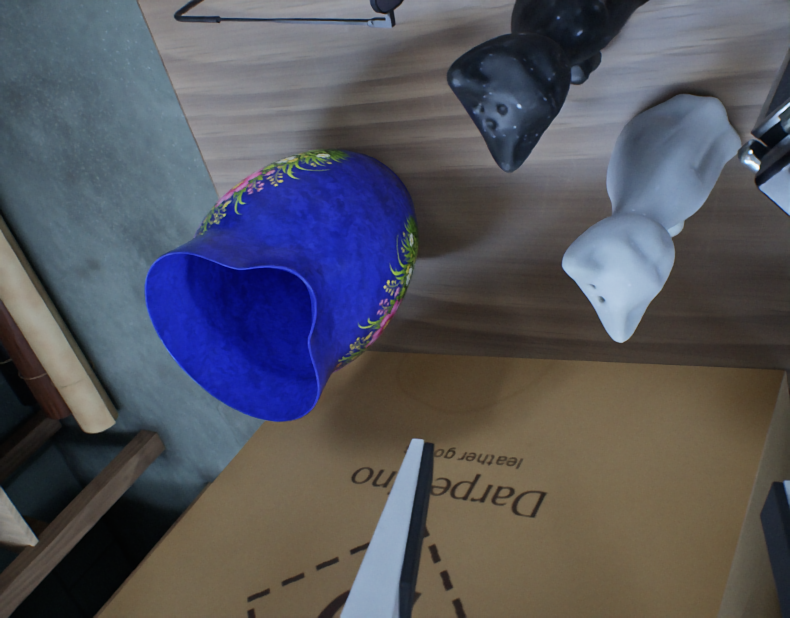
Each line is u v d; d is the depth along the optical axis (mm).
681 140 323
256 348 446
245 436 2169
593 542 356
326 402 505
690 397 408
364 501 423
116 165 1785
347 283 379
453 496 405
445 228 450
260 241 370
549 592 342
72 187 1902
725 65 335
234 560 419
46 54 1687
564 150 390
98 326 2197
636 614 321
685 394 411
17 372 2419
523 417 436
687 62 342
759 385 399
